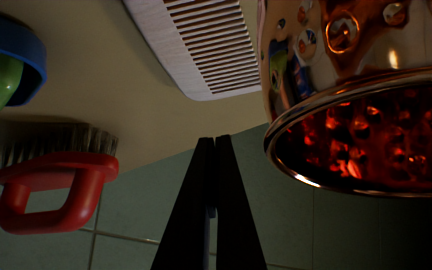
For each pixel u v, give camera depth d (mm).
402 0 91
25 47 255
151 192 662
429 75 85
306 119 164
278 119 111
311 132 163
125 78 318
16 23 259
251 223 133
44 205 565
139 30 262
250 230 131
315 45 103
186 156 714
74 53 292
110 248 606
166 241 132
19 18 260
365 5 95
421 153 166
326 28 101
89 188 395
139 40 272
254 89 311
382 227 991
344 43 98
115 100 352
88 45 282
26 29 262
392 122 174
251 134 810
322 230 869
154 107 358
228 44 261
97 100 355
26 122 410
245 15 242
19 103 311
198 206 143
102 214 609
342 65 98
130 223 631
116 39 273
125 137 425
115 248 610
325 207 889
